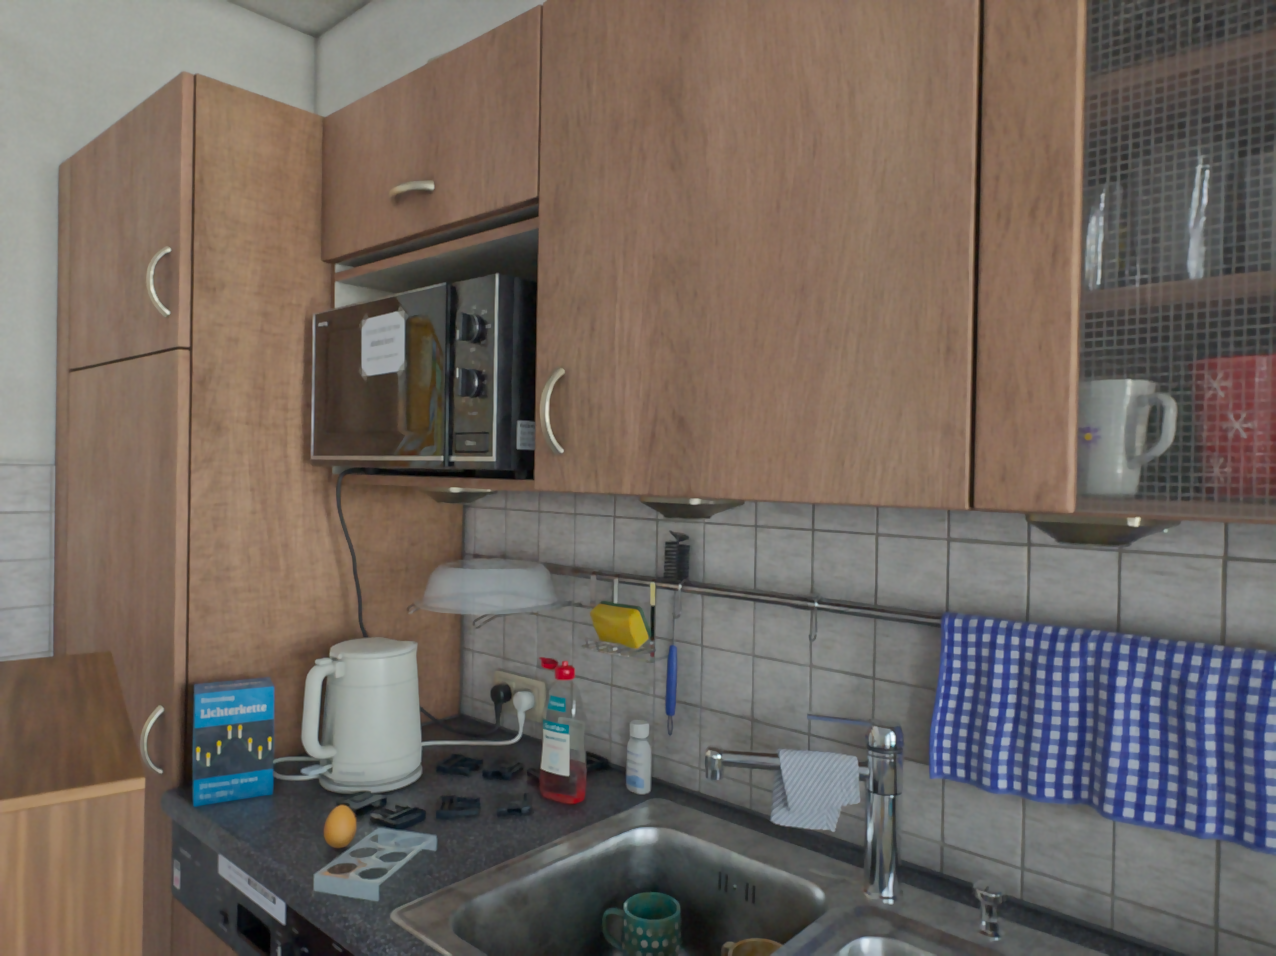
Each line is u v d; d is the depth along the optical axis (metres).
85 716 0.898
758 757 1.089
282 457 1.508
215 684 1.361
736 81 0.941
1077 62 0.711
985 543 1.086
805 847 1.201
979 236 0.766
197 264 1.395
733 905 1.174
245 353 1.456
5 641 1.774
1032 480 0.732
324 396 1.467
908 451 0.806
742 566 1.335
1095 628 1.000
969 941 0.963
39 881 0.691
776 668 1.292
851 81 0.848
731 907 1.176
